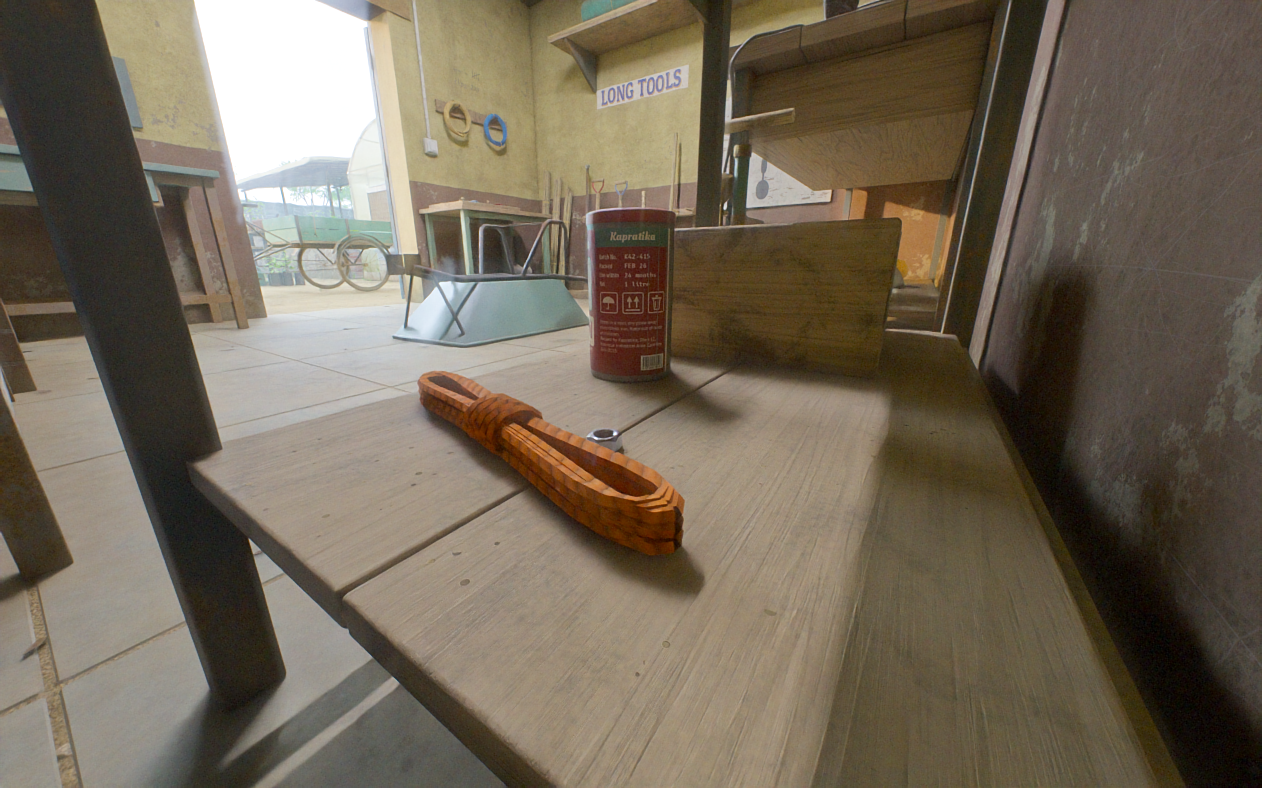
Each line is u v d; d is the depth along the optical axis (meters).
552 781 0.105
